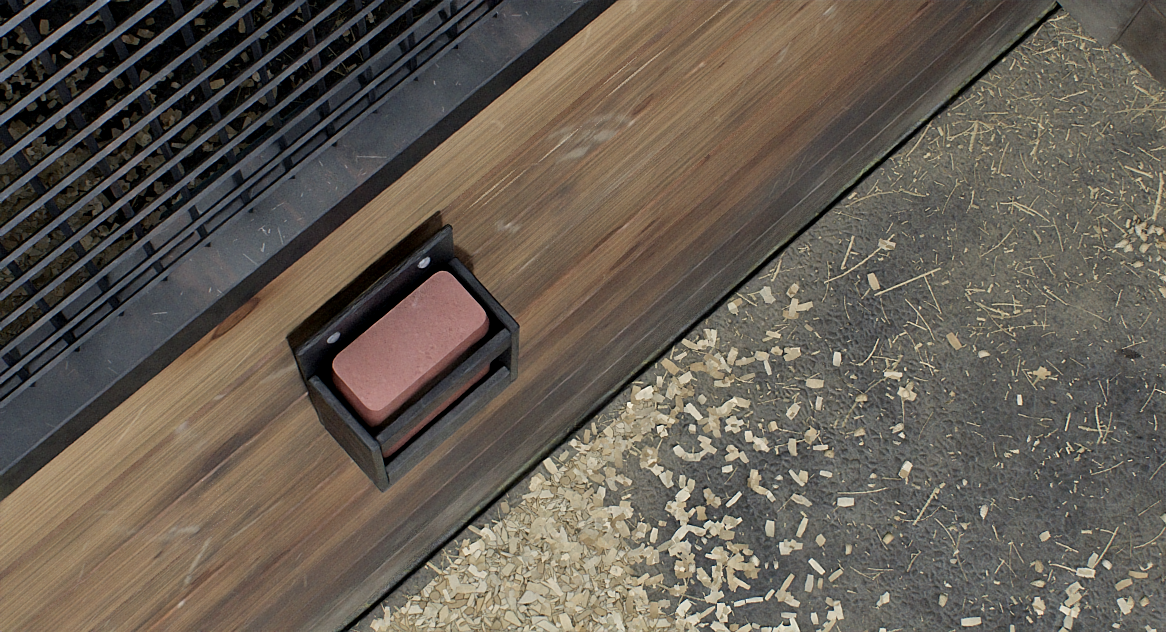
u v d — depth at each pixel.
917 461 2.555
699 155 1.837
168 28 0.894
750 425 2.555
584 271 1.865
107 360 1.131
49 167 2.597
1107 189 2.678
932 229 2.647
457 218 1.405
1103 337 2.618
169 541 1.523
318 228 1.178
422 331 1.343
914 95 2.490
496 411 2.094
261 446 1.502
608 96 1.444
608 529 2.502
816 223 2.640
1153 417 2.590
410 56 1.140
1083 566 2.528
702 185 1.955
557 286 1.829
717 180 1.990
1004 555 2.526
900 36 2.102
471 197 1.389
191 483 1.438
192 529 1.545
